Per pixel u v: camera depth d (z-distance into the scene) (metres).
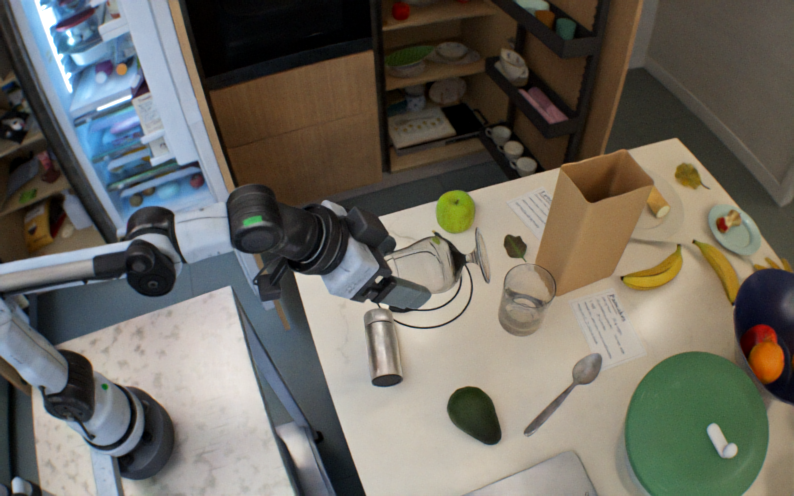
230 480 0.672
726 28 2.247
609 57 1.425
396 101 2.394
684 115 2.760
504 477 0.688
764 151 2.293
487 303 0.887
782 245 2.095
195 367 0.795
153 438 0.662
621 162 0.792
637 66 3.083
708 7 2.312
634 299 0.880
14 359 0.426
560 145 1.892
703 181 1.080
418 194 2.332
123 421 0.604
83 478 0.644
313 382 1.759
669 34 2.736
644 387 0.625
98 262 0.343
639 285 0.872
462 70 2.221
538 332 0.846
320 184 2.128
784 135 2.105
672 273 0.876
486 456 0.712
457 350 0.830
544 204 1.032
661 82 2.976
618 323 0.848
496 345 0.834
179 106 1.061
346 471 1.548
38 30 1.224
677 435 0.567
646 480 0.541
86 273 0.341
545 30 1.412
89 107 1.525
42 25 1.258
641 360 0.800
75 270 0.337
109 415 0.572
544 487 0.656
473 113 2.442
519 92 1.705
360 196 2.332
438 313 0.876
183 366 0.795
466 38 2.385
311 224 0.463
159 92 1.011
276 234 0.429
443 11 1.991
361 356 0.826
